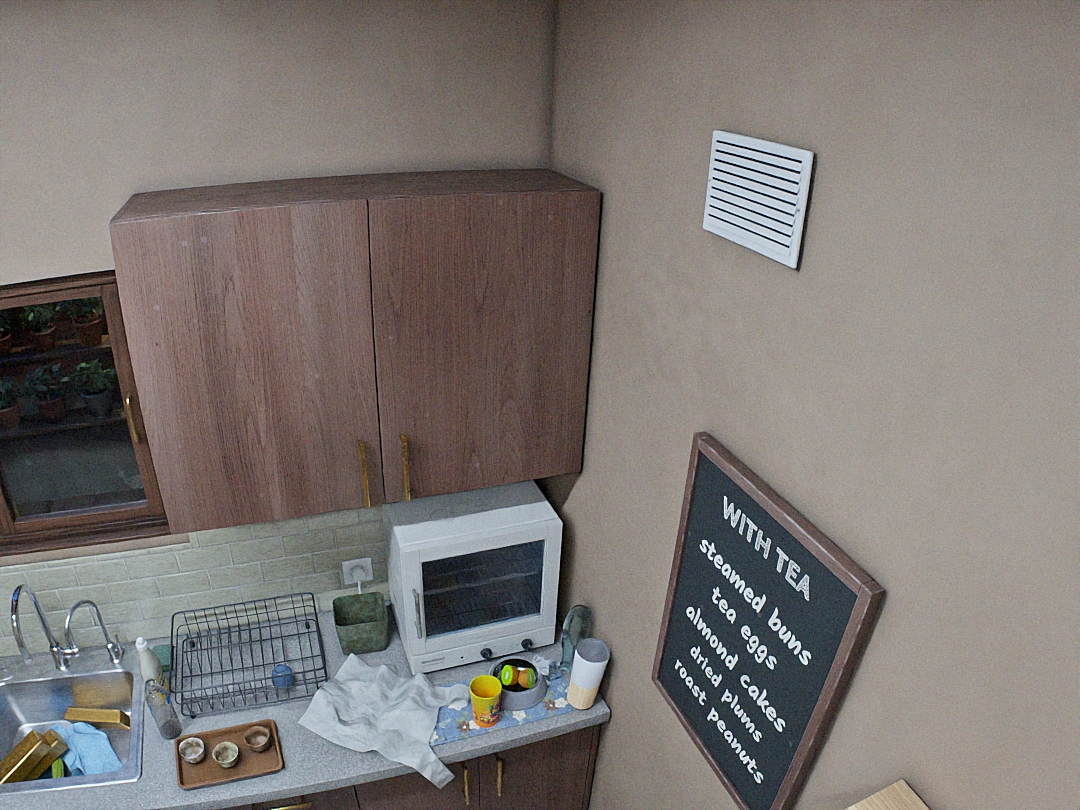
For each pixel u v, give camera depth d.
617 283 1.525
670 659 1.452
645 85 1.297
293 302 1.384
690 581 1.341
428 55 1.561
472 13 1.551
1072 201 0.578
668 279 1.328
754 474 1.137
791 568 1.046
